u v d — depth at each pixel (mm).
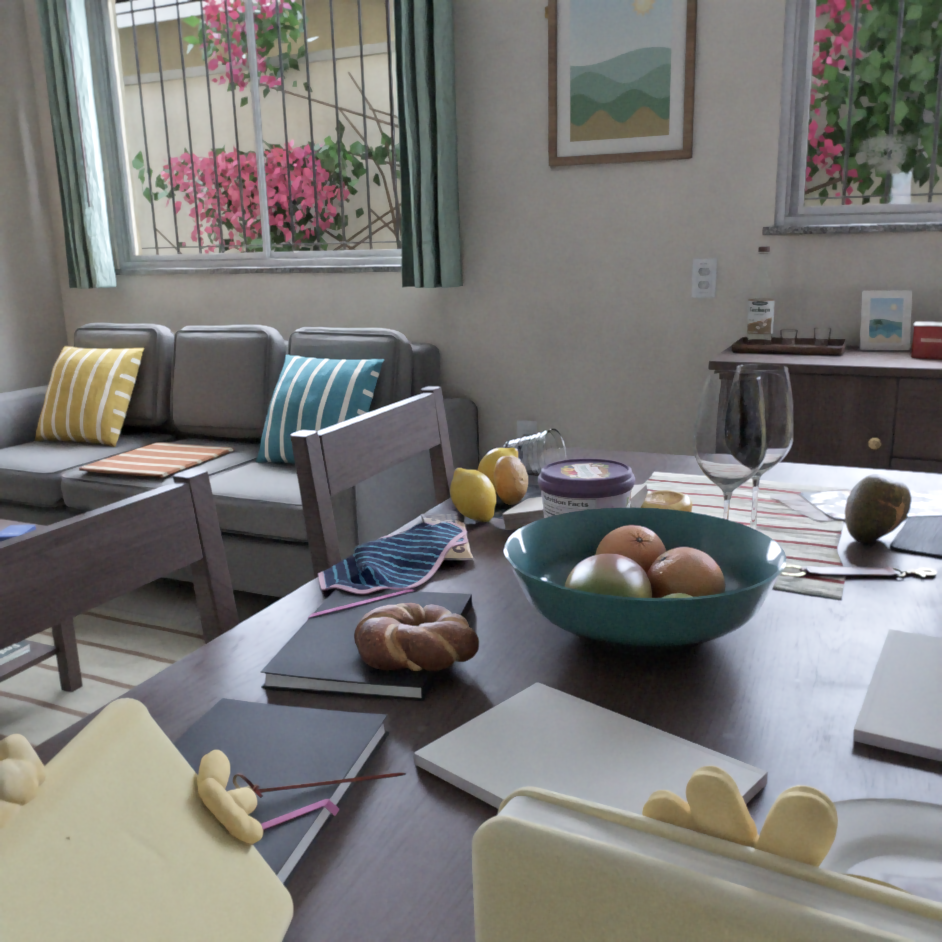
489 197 3100
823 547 1133
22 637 809
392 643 809
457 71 3042
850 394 2377
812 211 2707
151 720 510
